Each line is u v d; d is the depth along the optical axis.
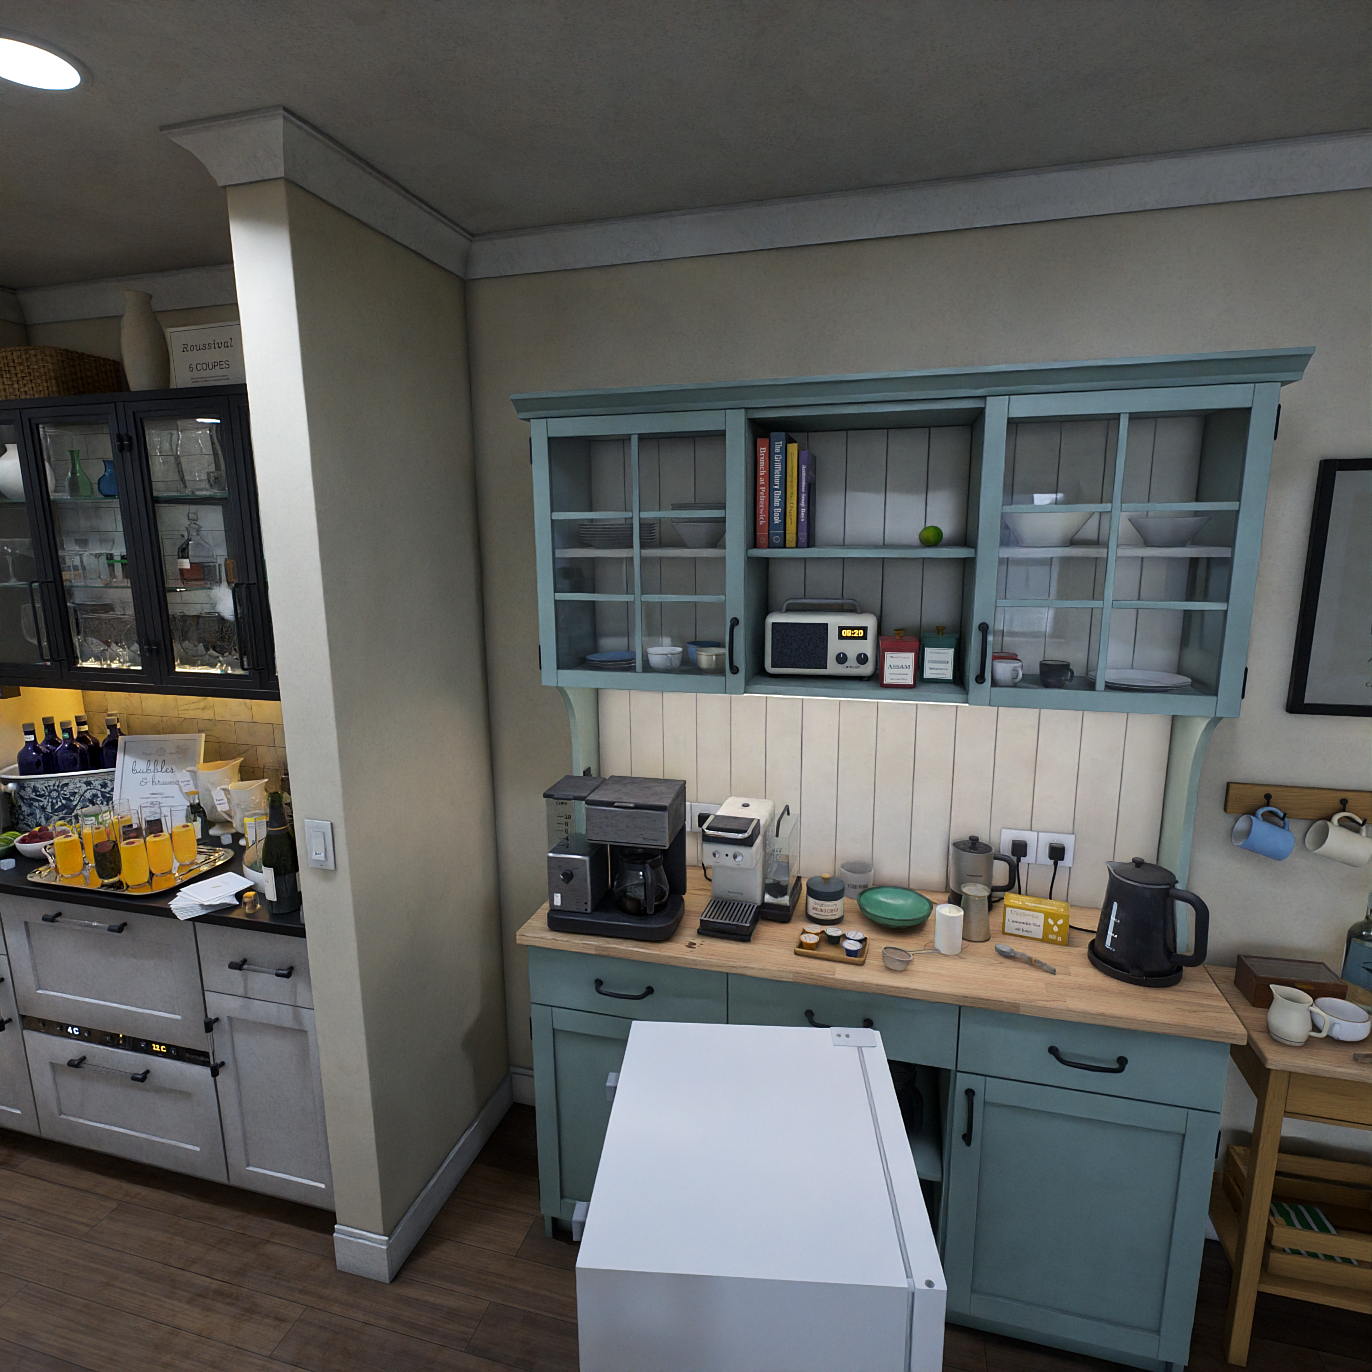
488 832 2.391
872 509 1.947
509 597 2.283
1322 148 1.575
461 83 1.356
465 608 2.214
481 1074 2.410
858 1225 1.148
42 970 2.204
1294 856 1.869
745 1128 1.336
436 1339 1.835
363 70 1.315
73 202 1.825
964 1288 1.777
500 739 2.377
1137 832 1.923
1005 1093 1.668
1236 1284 1.740
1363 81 1.375
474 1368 1.771
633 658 1.993
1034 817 1.980
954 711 1.984
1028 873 2.010
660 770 2.225
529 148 1.588
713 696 2.144
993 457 1.573
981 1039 1.661
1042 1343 1.809
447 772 2.159
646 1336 1.100
